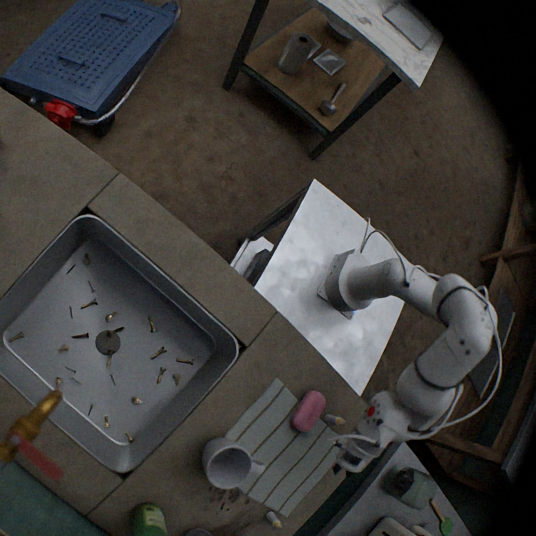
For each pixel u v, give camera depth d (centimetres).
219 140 162.4
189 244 72.2
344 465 56.5
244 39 122.0
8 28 165.0
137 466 70.7
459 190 163.0
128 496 70.4
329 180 162.1
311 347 71.6
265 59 139.7
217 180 161.6
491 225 162.5
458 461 135.5
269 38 141.9
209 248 72.2
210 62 164.2
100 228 78.9
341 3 75.6
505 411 125.5
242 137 162.5
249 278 134.9
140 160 161.8
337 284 81.3
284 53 128.7
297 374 71.4
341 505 79.9
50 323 89.0
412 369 47.0
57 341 88.9
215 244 160.5
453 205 162.5
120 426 88.3
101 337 88.9
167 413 82.8
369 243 88.6
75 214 72.4
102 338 88.9
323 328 87.8
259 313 71.8
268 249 145.5
